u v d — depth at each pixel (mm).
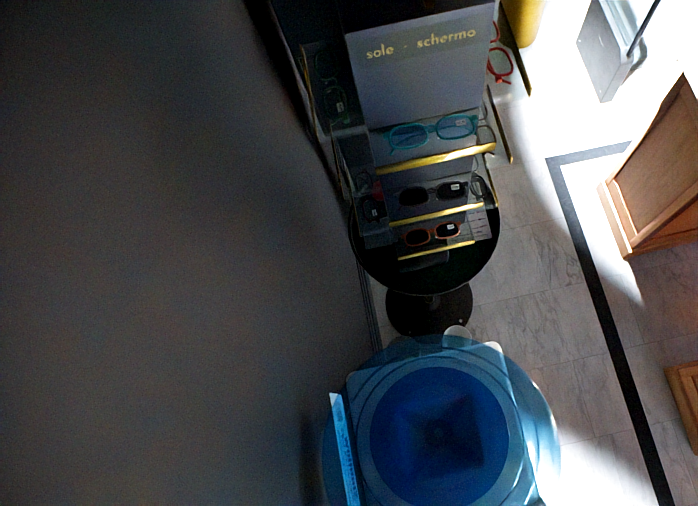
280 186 781
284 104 978
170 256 357
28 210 225
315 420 679
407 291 1065
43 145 244
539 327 1856
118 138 318
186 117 444
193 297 381
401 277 1094
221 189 499
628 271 1895
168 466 295
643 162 1613
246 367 463
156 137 375
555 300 1882
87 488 224
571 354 1819
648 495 1664
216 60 575
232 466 384
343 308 1190
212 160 490
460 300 1893
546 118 2115
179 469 306
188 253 389
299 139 1074
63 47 277
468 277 1084
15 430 192
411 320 1881
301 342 699
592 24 2013
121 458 253
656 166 1541
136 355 287
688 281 1868
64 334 231
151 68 391
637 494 1668
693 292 1855
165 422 303
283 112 947
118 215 300
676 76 2136
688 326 1819
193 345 364
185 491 308
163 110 398
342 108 593
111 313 272
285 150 886
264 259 602
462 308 1884
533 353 1830
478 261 1093
